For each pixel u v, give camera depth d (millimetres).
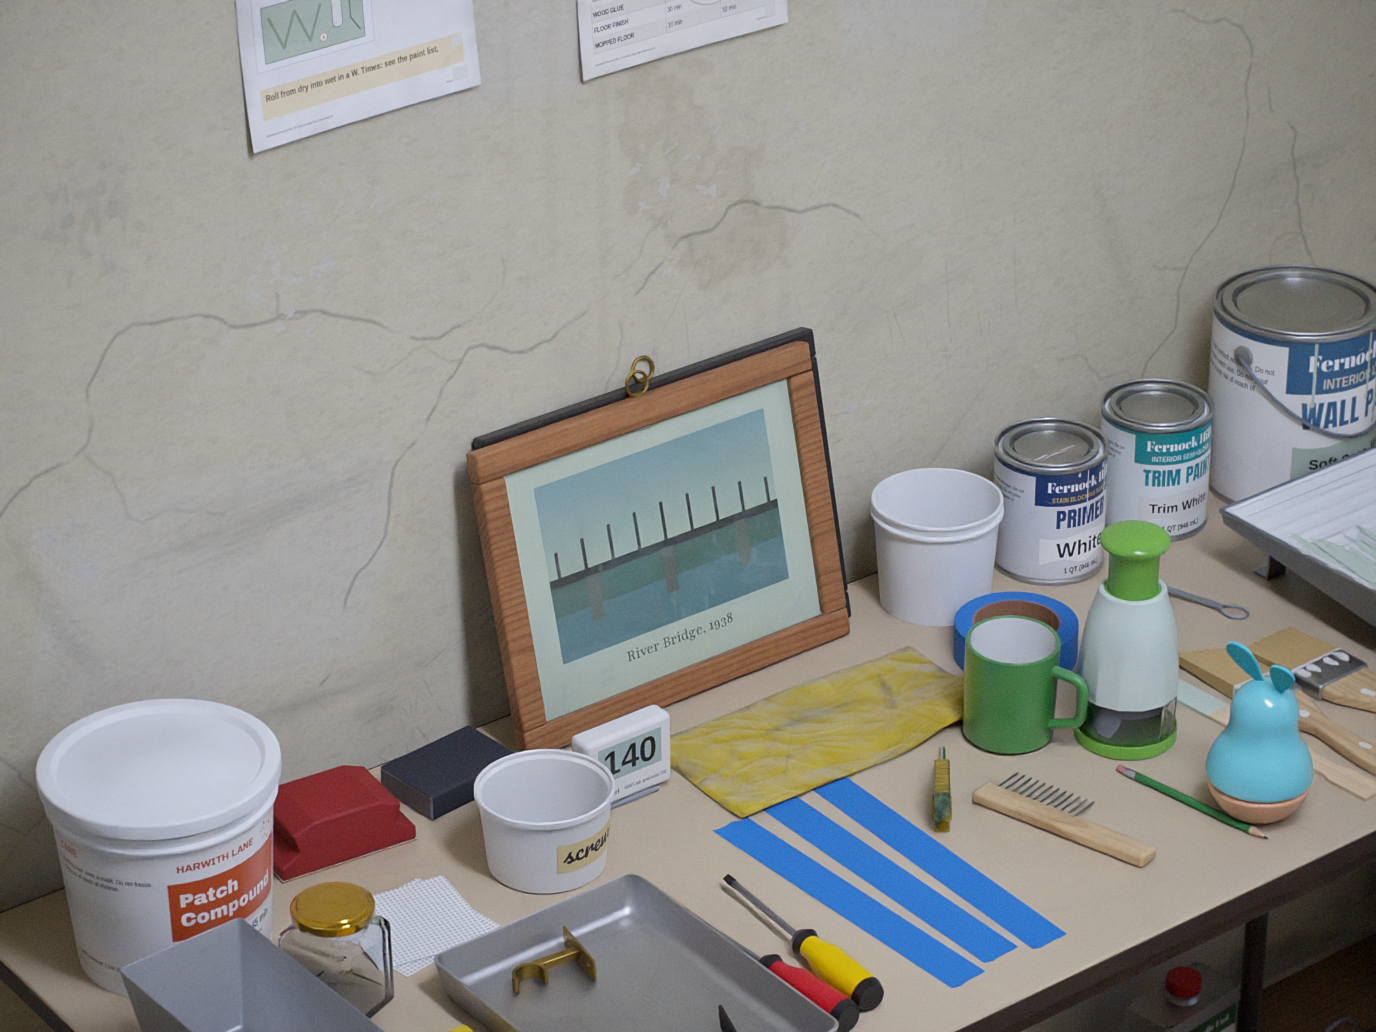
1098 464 3461
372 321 3072
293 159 2961
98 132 2841
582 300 3202
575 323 3207
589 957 2937
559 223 3154
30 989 2951
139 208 2890
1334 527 3475
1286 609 3455
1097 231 3564
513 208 3117
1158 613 3178
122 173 2869
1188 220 3638
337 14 2932
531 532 3201
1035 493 3457
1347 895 4215
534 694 3222
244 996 2890
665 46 3143
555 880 3049
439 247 3085
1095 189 3540
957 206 3436
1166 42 3522
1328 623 3431
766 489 3342
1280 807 3101
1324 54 3666
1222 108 3605
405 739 3272
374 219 3033
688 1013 2904
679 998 2922
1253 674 3093
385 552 3176
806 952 2953
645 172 3190
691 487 3293
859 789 3191
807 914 3027
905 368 3476
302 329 3031
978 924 3011
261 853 2921
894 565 3419
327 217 3004
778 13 3204
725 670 3340
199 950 2859
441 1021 2905
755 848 3113
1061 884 3060
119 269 2901
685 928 2976
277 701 3166
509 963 2964
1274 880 3065
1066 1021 3986
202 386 2992
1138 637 3176
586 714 3258
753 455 3327
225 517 3057
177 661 3084
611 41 3107
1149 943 2993
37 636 2988
